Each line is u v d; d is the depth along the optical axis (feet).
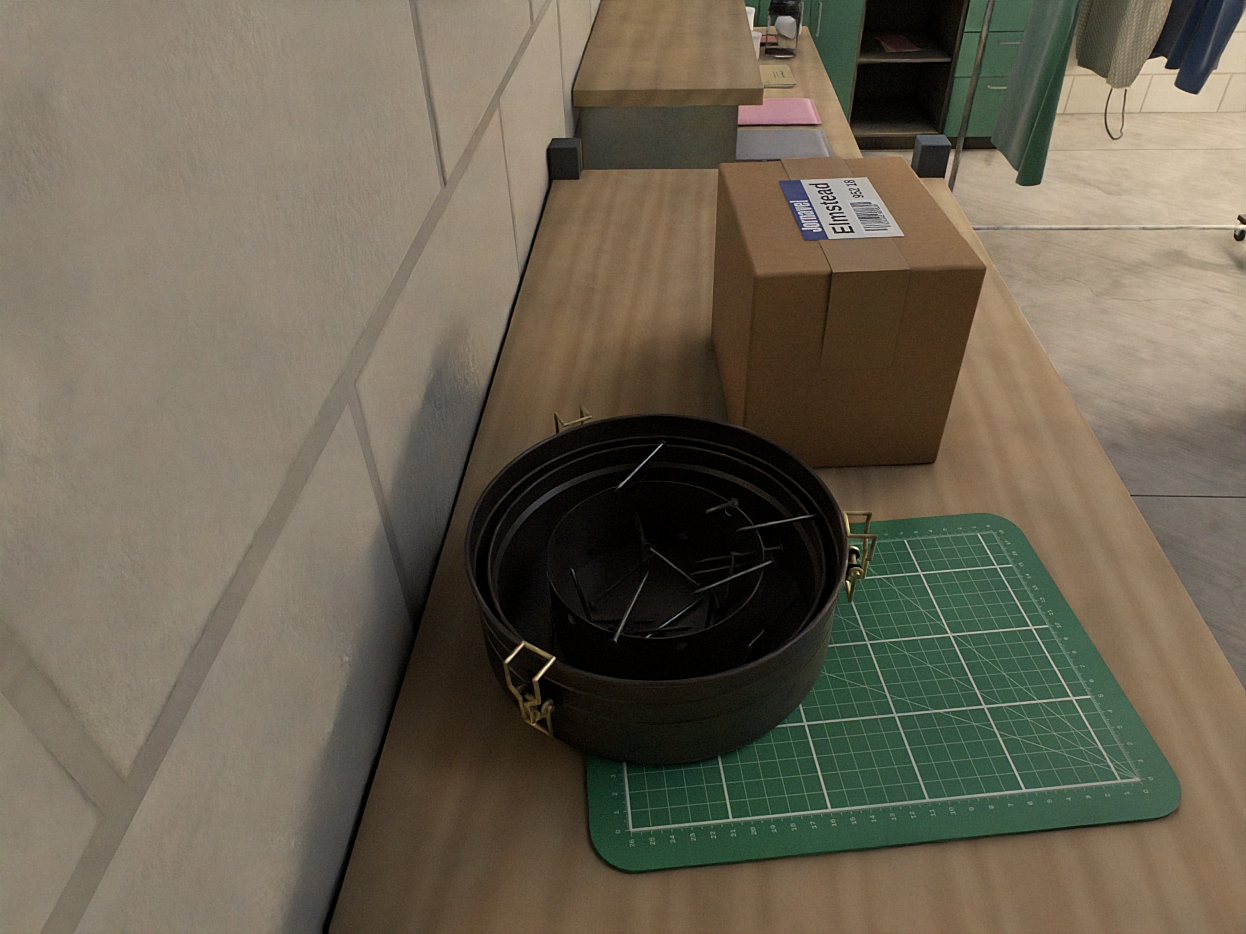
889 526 1.919
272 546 1.153
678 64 4.441
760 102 4.150
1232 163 15.158
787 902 1.315
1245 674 7.032
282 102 1.159
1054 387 2.323
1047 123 10.538
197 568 0.967
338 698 1.382
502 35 2.575
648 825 1.405
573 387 2.382
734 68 4.362
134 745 0.857
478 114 2.276
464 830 1.416
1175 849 1.362
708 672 1.562
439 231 1.930
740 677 1.352
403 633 1.711
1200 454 9.159
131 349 0.845
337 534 1.369
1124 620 1.712
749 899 1.320
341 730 1.396
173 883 0.929
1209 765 1.470
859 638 1.684
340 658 1.388
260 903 1.127
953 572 1.809
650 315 2.669
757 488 1.811
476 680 1.643
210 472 0.991
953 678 1.607
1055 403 2.268
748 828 1.396
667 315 2.667
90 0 0.780
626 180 3.496
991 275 2.808
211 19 0.981
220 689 1.021
